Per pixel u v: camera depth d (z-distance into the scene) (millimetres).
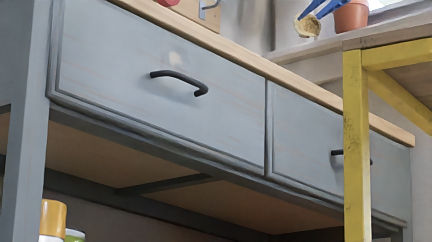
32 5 1272
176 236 1954
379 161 1876
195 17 2094
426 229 1960
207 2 2136
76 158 1583
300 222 1979
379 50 1210
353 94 1210
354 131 1196
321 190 1706
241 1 2268
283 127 1645
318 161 1710
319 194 1704
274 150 1614
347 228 1165
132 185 1736
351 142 1194
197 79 1488
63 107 1292
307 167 1680
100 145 1511
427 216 1966
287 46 2279
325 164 1726
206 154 1486
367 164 1192
